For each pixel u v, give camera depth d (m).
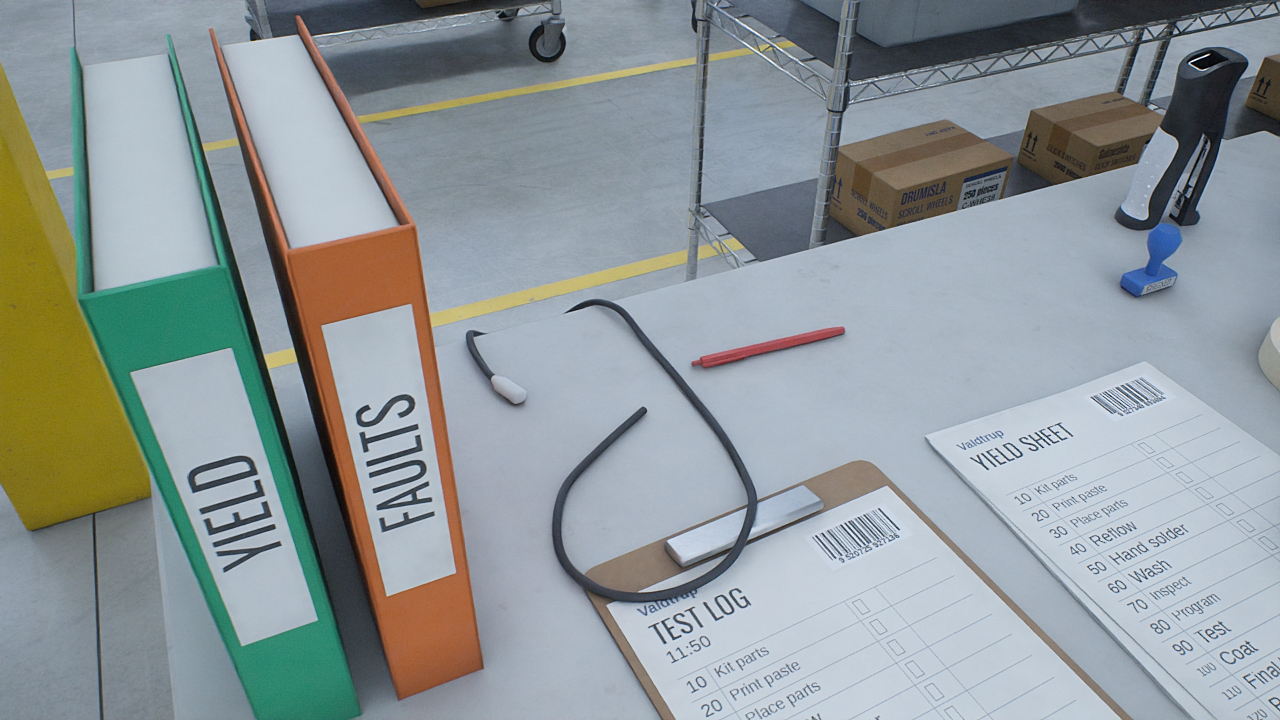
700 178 2.025
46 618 1.496
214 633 0.579
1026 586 0.609
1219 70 0.846
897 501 0.660
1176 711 0.542
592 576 0.610
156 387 0.370
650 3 3.678
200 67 3.180
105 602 1.519
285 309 0.598
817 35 1.641
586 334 0.810
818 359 0.786
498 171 2.630
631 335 0.809
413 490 0.457
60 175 2.600
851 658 0.564
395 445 0.437
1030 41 1.624
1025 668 0.559
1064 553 0.624
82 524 1.644
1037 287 0.867
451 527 0.483
